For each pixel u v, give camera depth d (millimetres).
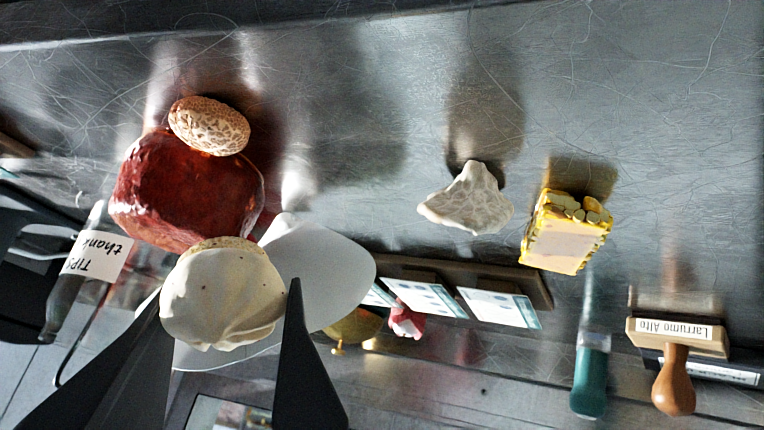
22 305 851
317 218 489
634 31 227
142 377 216
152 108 382
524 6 228
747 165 285
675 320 485
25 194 631
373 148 358
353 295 402
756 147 272
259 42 290
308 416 180
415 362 709
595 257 422
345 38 271
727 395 573
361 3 258
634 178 318
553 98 273
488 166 343
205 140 351
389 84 294
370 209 444
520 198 369
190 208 386
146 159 393
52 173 548
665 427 587
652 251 391
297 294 230
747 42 220
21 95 413
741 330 479
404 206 424
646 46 232
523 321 523
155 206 382
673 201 329
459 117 305
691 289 431
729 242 356
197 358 383
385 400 706
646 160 300
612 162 309
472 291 482
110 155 474
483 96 284
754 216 324
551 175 335
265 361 789
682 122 268
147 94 367
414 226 453
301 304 225
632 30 227
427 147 341
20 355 972
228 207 400
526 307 485
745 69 232
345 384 734
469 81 277
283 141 379
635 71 246
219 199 395
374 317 661
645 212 348
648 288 449
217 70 322
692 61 234
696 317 478
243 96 340
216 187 394
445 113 305
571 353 639
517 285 488
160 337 229
